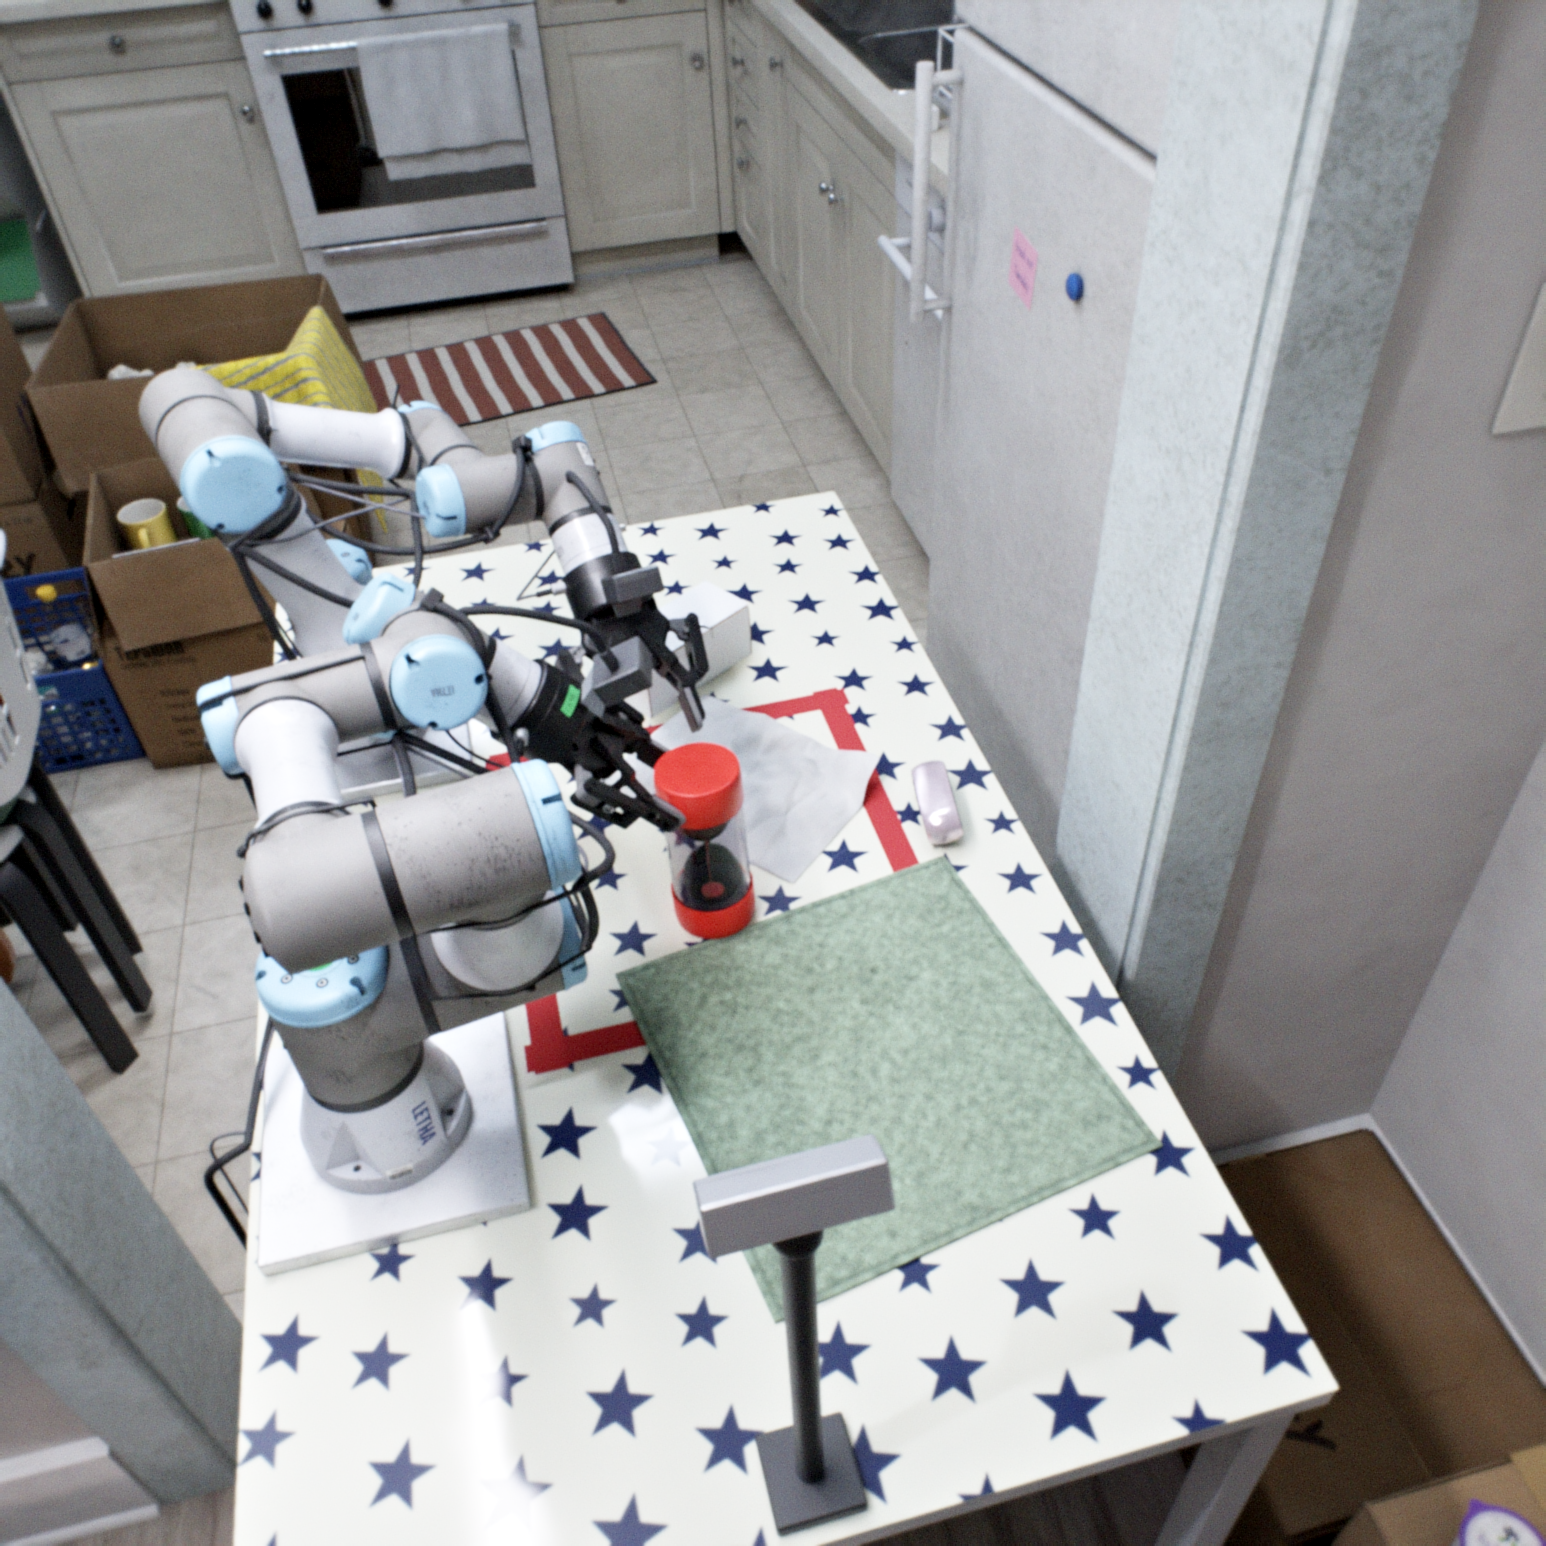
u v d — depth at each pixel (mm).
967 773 1341
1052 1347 911
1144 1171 1007
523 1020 1135
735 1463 864
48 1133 1227
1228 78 846
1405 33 744
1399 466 977
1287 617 1025
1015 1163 1012
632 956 1182
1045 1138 1027
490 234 3813
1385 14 735
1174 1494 1500
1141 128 1292
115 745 2488
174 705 2398
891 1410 885
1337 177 793
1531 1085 1352
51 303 3883
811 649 1504
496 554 1675
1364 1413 1366
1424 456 976
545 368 3670
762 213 3683
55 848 1788
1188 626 1039
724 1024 1118
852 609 1557
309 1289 964
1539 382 949
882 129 2357
